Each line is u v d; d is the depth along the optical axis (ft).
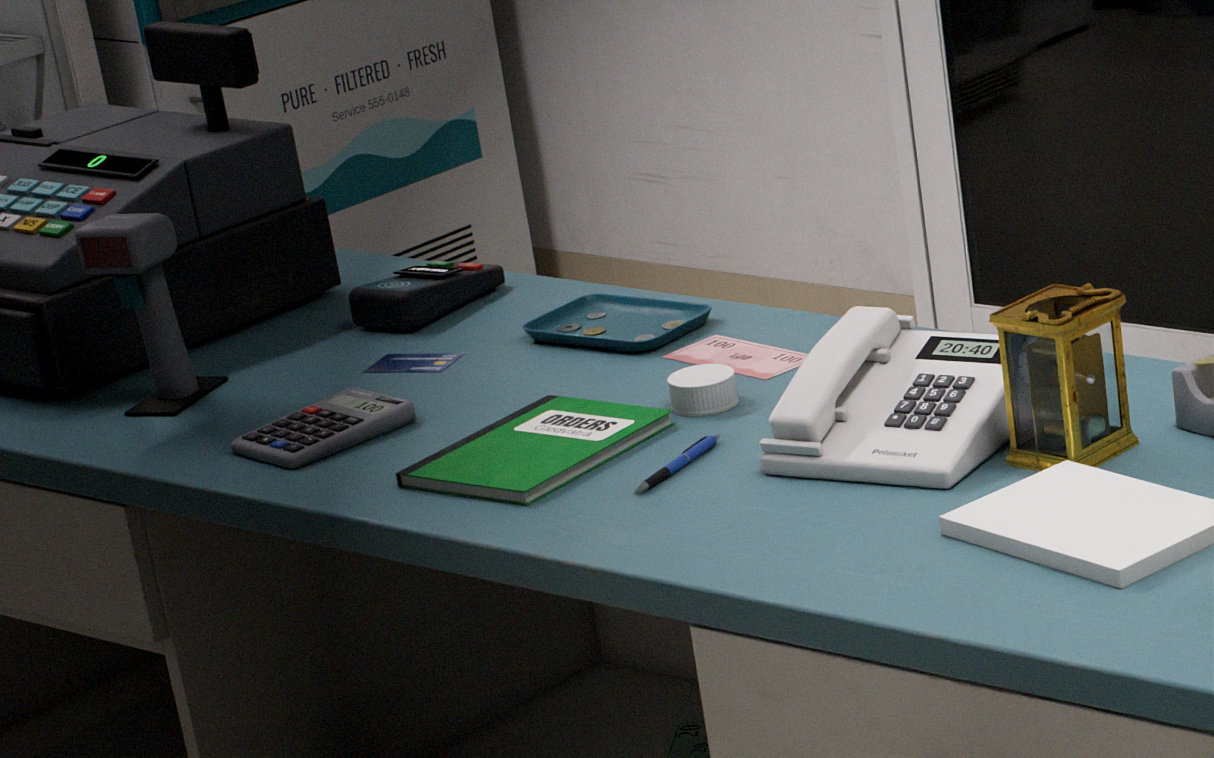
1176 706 7.500
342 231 19.200
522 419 9.530
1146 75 17.747
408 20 19.399
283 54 18.629
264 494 9.247
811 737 8.266
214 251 10.626
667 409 9.499
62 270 10.169
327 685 10.396
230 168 10.673
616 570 8.456
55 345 10.149
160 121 11.065
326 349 10.512
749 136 19.580
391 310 10.566
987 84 18.409
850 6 18.739
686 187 20.045
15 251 10.269
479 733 10.978
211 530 9.901
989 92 18.422
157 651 9.905
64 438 9.885
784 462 8.977
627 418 9.455
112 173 10.522
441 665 10.816
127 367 10.396
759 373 9.874
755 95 19.426
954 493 8.765
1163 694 7.509
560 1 20.066
